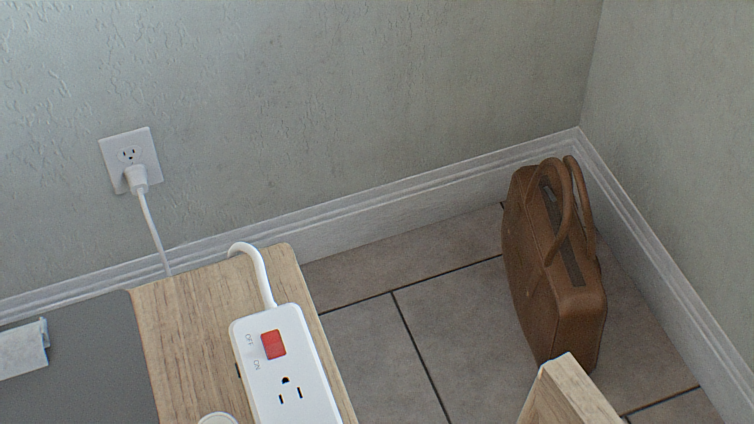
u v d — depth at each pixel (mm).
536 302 1418
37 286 1448
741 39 1164
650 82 1397
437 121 1521
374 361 1507
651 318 1555
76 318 699
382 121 1473
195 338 690
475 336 1536
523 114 1590
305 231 1573
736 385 1371
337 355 1515
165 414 651
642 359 1505
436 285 1603
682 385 1474
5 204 1307
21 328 692
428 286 1602
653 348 1518
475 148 1607
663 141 1407
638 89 1436
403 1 1314
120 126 1285
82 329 693
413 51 1390
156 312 706
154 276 1511
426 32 1373
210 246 1523
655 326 1545
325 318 1562
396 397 1465
